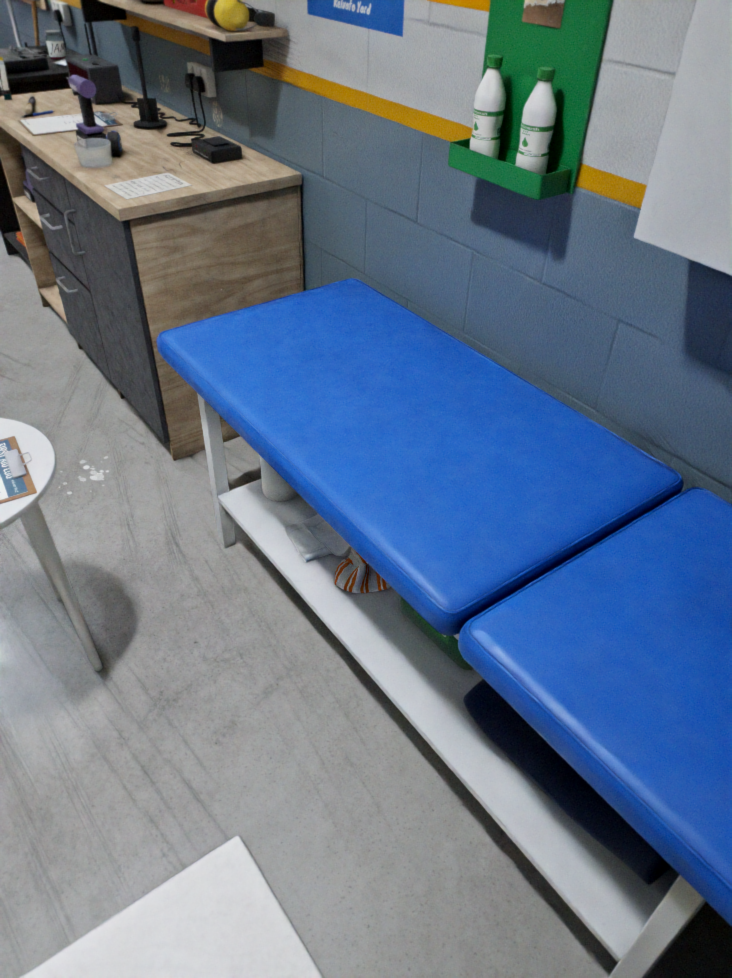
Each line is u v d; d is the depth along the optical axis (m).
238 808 1.648
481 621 1.189
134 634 2.019
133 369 2.530
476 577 1.260
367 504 1.397
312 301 2.060
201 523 2.368
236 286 2.381
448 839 1.603
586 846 1.382
